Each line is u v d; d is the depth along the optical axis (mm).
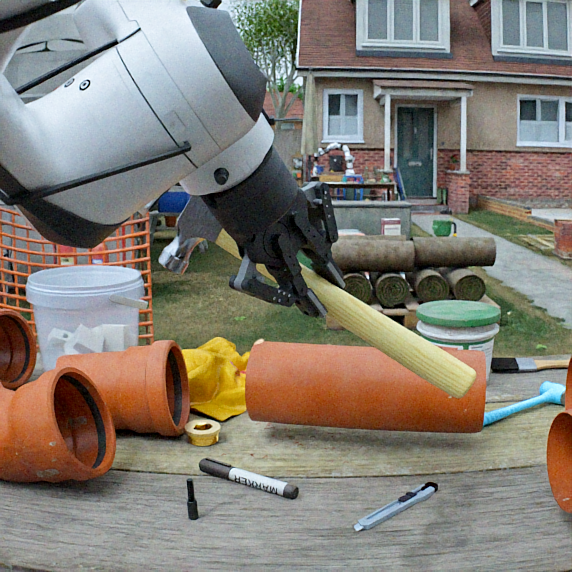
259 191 505
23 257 4907
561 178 14528
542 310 4795
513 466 739
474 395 747
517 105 14357
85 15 405
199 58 351
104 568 503
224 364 981
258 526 605
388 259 4391
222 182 473
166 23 360
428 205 14094
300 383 778
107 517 594
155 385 764
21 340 986
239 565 532
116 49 366
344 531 600
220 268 6583
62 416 704
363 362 786
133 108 347
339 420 779
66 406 706
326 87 14033
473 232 10080
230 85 361
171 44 352
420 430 778
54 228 351
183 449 779
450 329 991
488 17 14839
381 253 4388
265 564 536
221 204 506
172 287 5523
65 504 608
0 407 623
